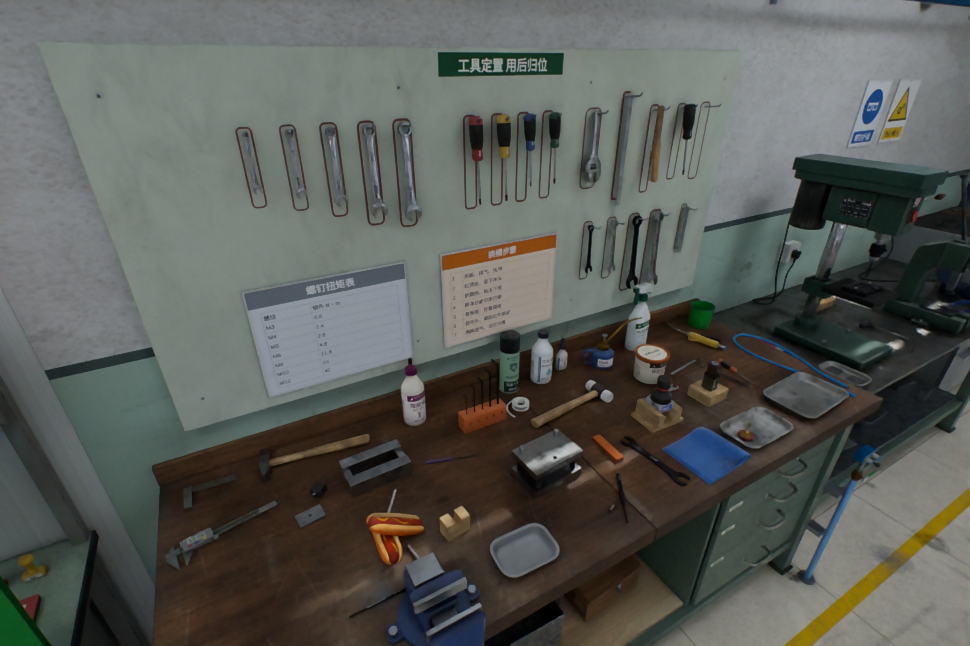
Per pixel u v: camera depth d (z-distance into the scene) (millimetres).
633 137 1475
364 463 1243
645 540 1086
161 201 958
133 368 1091
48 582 1065
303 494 1189
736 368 1667
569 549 1047
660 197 1639
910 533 2062
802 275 2410
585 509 1141
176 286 1033
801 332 1913
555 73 1260
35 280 941
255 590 970
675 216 1716
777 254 2216
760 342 1823
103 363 1057
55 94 848
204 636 892
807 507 1743
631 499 1166
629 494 1180
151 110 893
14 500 1082
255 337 1157
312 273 1164
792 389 1555
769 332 1993
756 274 2199
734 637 1693
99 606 1210
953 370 2710
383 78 1063
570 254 1546
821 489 1707
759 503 1498
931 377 2718
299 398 1286
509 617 930
